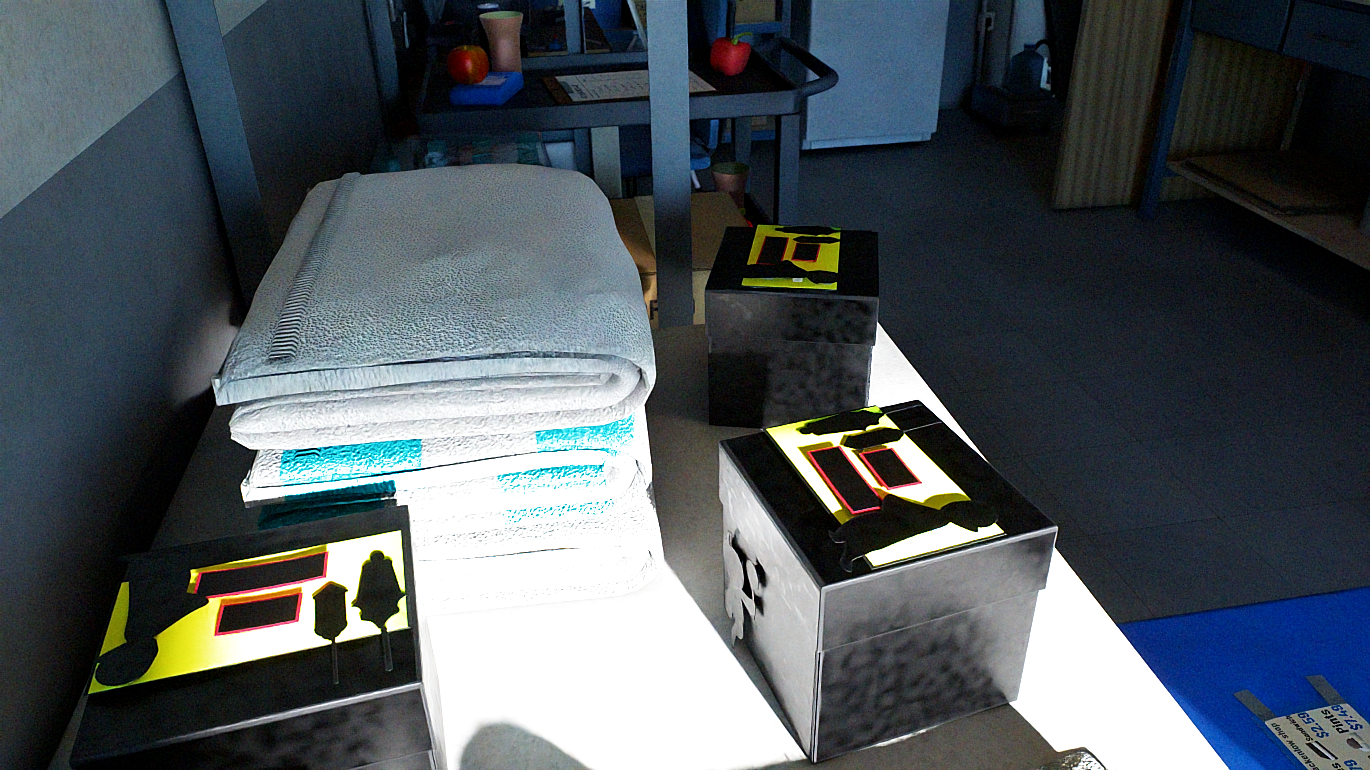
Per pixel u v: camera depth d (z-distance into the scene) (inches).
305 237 25.78
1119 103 140.89
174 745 15.18
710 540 26.48
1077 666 22.31
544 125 70.02
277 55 49.37
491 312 21.43
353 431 21.37
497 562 23.35
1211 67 140.45
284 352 20.33
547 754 20.52
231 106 34.94
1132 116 142.17
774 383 30.33
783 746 20.57
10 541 20.83
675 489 28.52
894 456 20.87
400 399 21.21
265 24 47.58
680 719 21.24
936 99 171.07
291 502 21.72
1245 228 140.33
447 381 21.06
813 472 20.58
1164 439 94.08
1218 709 40.61
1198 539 81.17
